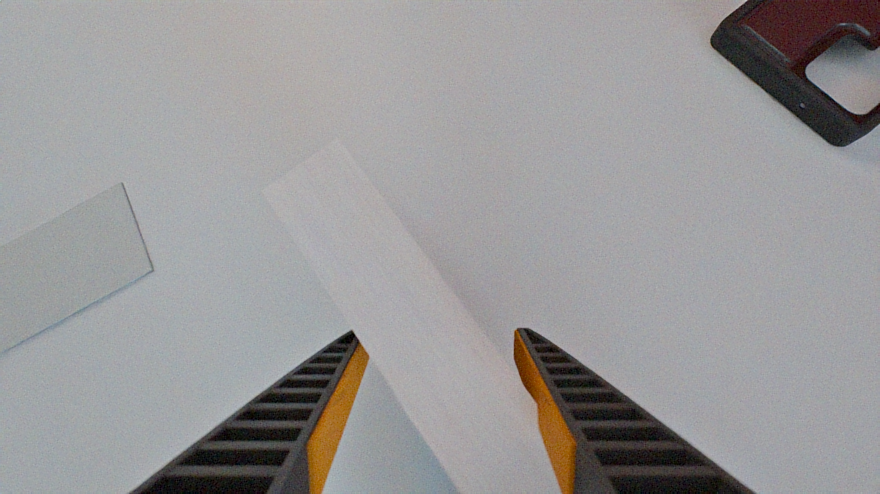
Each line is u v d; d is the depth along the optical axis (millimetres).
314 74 239
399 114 227
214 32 253
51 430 205
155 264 221
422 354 132
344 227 144
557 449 103
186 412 201
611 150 211
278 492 77
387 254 141
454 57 232
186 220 225
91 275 220
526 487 120
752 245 193
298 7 251
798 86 196
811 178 198
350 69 237
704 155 205
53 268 224
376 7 245
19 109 254
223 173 229
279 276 212
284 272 213
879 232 189
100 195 231
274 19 251
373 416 192
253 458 90
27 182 241
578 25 229
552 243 203
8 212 237
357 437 191
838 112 191
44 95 254
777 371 180
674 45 221
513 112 221
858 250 188
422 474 184
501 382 128
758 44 203
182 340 210
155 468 196
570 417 101
